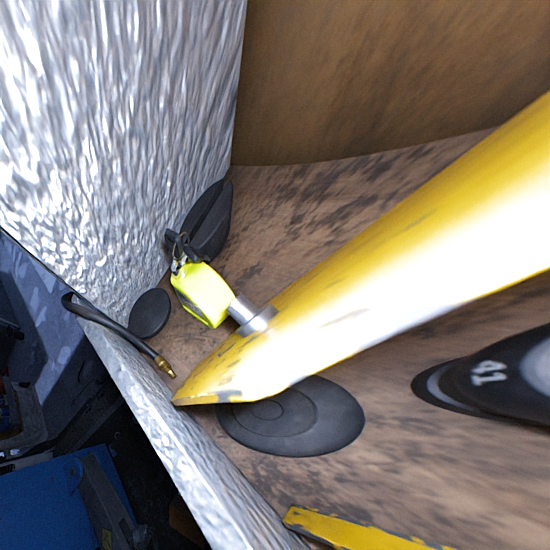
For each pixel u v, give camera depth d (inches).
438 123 5.94
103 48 5.65
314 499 5.66
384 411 5.21
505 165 2.55
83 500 22.49
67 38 5.38
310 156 7.27
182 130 7.13
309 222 6.65
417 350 5.15
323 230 6.42
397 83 5.96
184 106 6.89
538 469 4.57
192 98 6.92
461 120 5.82
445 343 5.03
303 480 5.78
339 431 5.13
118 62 5.83
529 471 4.60
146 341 10.58
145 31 5.89
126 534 20.45
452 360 4.87
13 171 5.76
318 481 5.63
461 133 5.90
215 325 7.33
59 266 7.40
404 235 2.73
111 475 30.86
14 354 161.87
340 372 5.60
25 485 21.38
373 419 5.26
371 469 5.23
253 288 7.21
